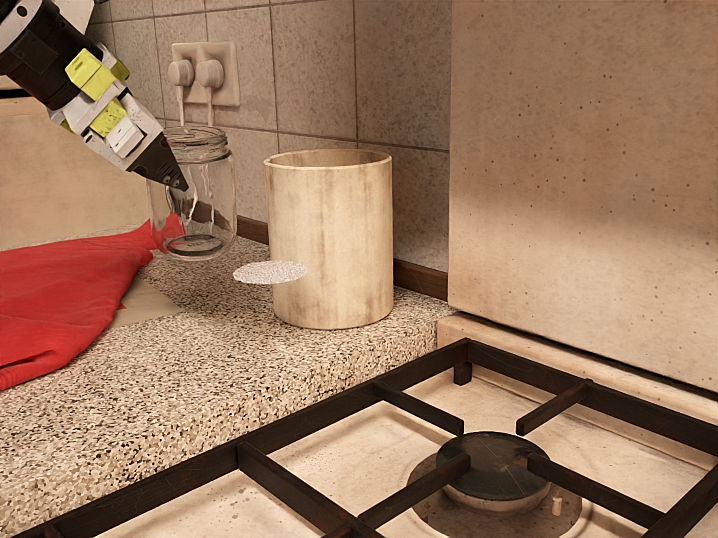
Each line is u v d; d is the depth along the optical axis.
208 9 0.937
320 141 0.824
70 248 0.936
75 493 0.451
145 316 0.693
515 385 0.604
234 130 0.955
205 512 0.464
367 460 0.517
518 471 0.455
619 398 0.515
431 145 0.696
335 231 0.616
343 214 0.613
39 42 0.453
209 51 0.941
